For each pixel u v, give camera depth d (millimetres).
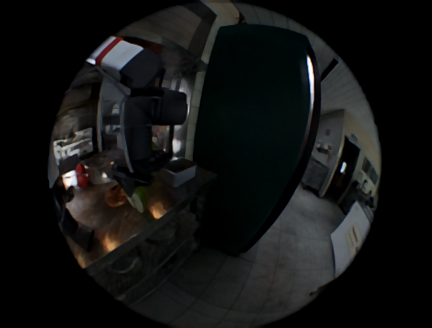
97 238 77
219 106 476
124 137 113
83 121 772
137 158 142
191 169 380
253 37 216
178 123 186
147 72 83
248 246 672
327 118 1920
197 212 550
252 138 454
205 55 363
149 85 95
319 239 773
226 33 254
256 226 580
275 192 468
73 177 142
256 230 589
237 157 517
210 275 575
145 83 92
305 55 137
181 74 367
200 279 522
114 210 172
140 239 160
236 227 662
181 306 204
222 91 441
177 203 272
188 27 465
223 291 417
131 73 69
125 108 102
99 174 213
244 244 684
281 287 339
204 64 311
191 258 716
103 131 1467
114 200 189
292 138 363
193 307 219
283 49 189
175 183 325
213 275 577
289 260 644
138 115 116
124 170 136
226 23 224
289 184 430
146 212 212
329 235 744
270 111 375
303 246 772
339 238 425
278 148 408
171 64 266
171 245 398
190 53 223
